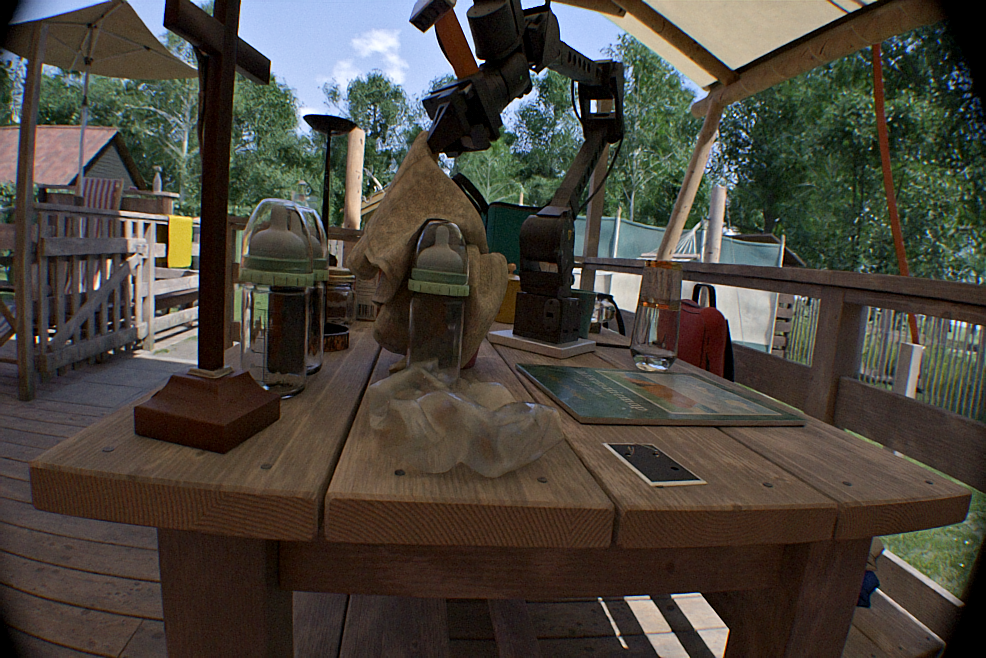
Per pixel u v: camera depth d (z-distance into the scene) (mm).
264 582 357
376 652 595
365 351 677
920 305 801
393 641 617
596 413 480
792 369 1164
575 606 1469
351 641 607
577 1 2533
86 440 298
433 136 575
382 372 570
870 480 386
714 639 1357
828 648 446
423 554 402
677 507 317
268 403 369
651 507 314
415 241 519
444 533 295
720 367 1239
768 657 459
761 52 2356
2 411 2155
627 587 433
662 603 1512
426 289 492
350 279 842
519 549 413
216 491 273
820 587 432
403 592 404
